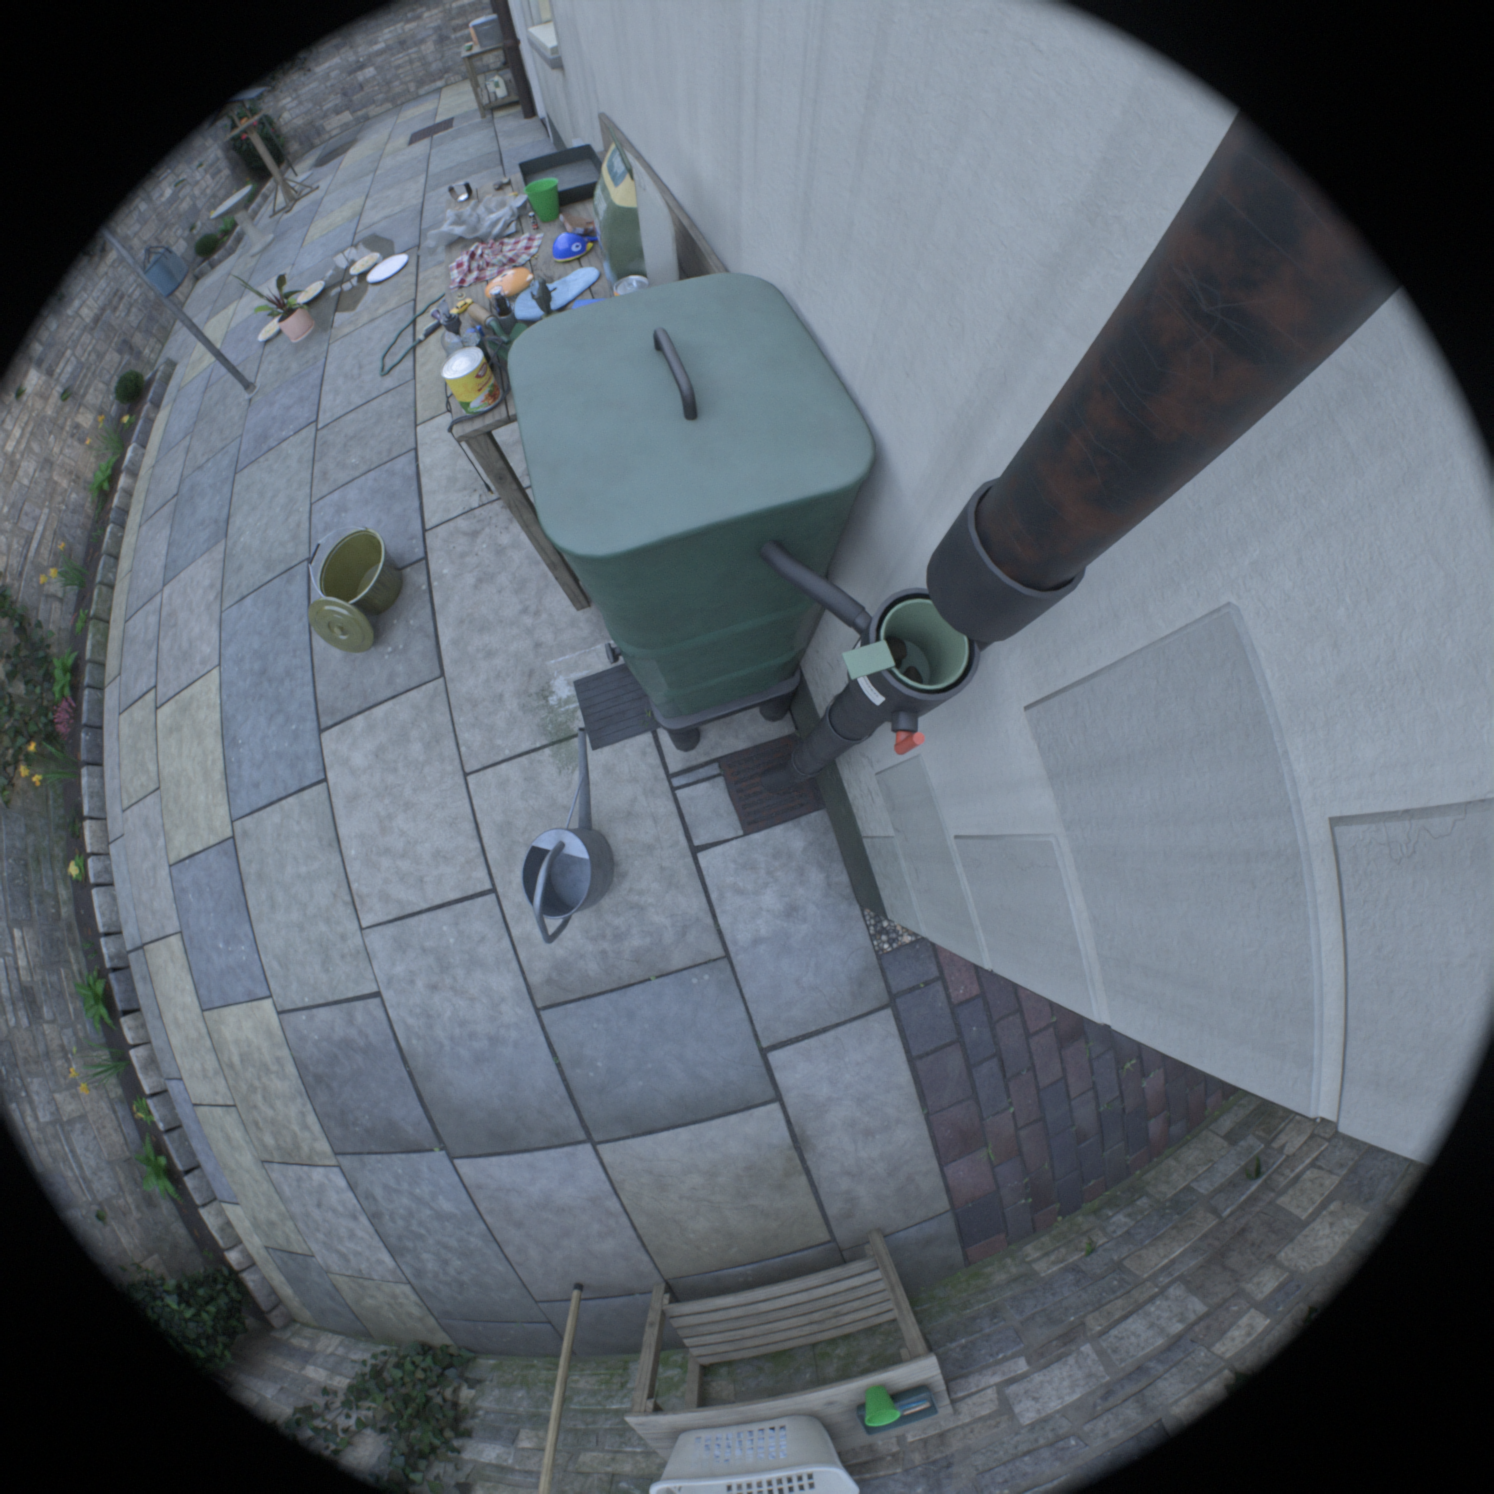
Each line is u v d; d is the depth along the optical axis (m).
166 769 1.572
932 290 0.319
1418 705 0.102
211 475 1.802
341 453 1.774
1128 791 0.329
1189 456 0.138
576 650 1.624
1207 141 0.068
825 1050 1.442
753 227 0.535
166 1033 1.396
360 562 1.624
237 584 1.691
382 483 1.739
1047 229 0.190
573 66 0.870
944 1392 0.693
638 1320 1.267
